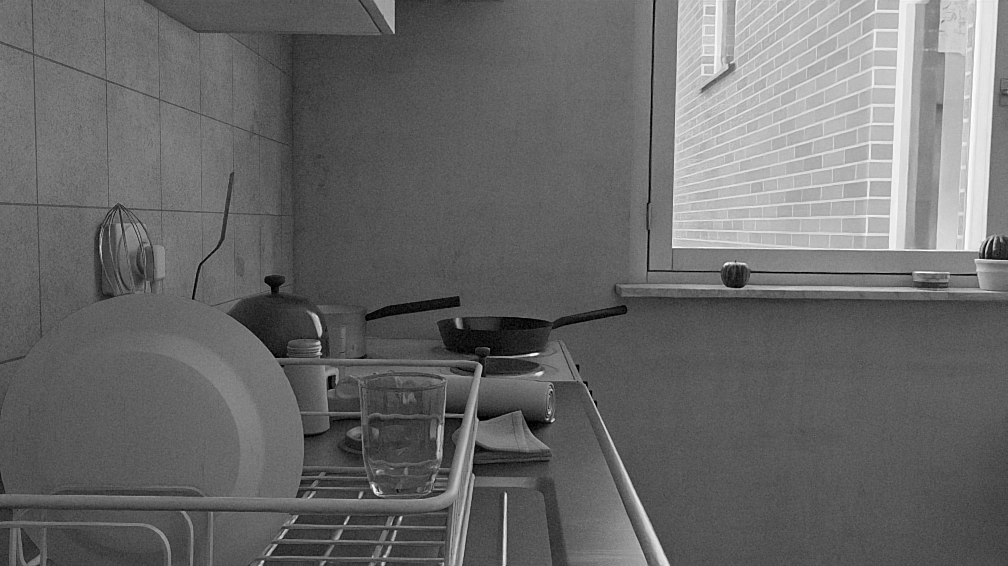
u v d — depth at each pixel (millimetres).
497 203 1836
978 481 1872
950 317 1847
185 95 1222
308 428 953
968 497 1875
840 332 1851
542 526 702
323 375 970
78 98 920
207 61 1308
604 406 1866
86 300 943
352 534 679
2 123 784
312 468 773
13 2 798
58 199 882
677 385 1861
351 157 1831
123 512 482
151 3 1094
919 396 1860
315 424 957
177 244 1199
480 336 1556
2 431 498
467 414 553
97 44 961
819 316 1849
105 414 481
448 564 413
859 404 1862
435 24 1810
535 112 1822
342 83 1820
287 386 497
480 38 1811
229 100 1412
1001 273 1756
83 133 932
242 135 1482
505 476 819
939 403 1860
